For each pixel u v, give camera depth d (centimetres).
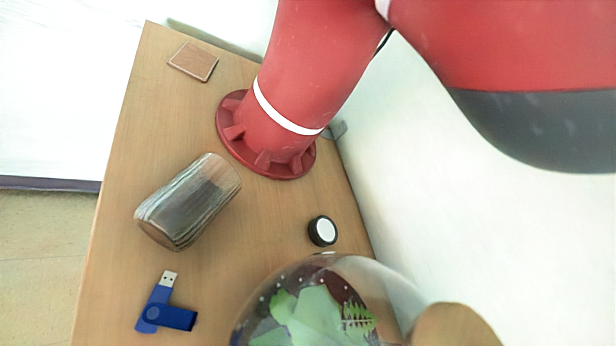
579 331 18.7
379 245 38.6
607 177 18.2
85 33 41.3
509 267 23.6
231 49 51.0
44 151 67.1
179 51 36.6
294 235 31.5
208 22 44.7
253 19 46.0
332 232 33.4
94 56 45.6
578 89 8.2
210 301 21.8
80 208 88.1
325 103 26.7
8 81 45.7
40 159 69.9
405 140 36.0
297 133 30.8
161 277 20.5
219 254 24.6
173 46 37.1
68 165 75.8
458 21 10.1
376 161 40.7
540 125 9.9
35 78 46.6
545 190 21.7
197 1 40.9
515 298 22.9
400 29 14.0
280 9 21.4
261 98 28.8
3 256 69.5
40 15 37.0
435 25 11.1
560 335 19.7
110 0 37.6
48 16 37.4
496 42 9.3
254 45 51.3
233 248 25.8
